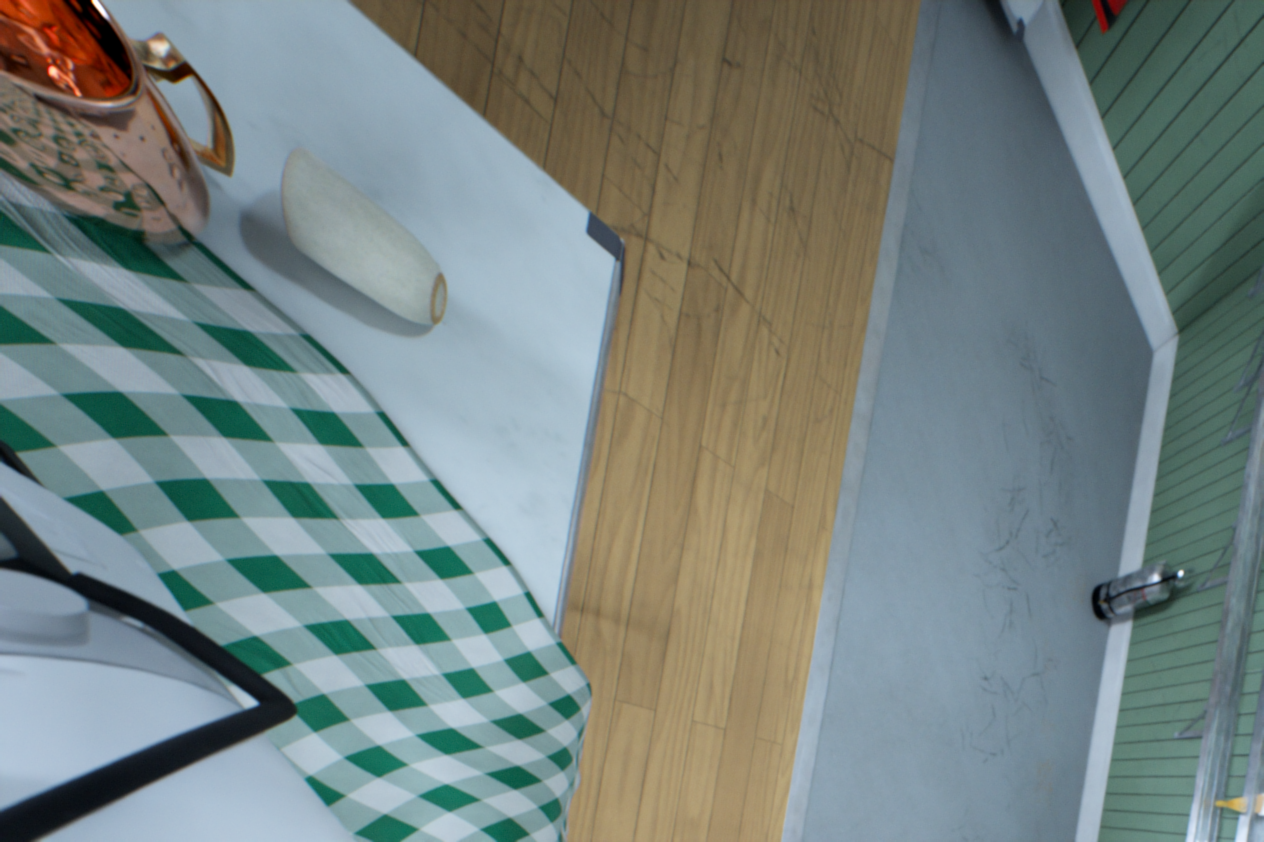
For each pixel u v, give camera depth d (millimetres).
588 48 826
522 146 784
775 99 1045
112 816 126
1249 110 1620
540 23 783
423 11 698
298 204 269
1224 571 1986
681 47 918
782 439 1138
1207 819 1670
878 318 1281
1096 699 2390
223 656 166
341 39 299
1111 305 2088
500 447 369
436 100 328
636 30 868
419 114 324
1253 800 1748
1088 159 1786
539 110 793
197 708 155
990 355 1598
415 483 340
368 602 331
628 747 984
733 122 993
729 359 1037
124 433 264
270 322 292
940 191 1381
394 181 320
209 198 258
